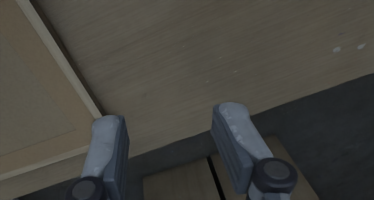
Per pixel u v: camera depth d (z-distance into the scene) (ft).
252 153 0.250
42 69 0.682
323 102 4.722
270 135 5.183
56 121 0.812
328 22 0.719
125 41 0.695
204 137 5.037
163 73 0.777
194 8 0.654
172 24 0.676
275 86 0.858
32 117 0.791
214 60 0.765
